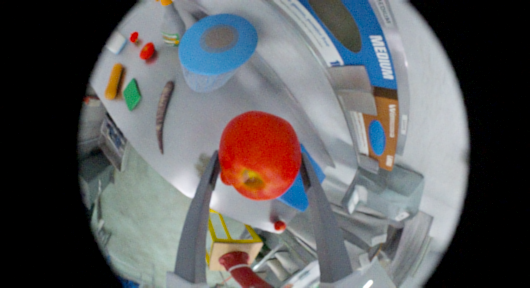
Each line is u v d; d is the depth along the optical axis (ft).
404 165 0.744
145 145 0.778
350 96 0.572
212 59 0.536
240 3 0.439
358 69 0.385
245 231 5.368
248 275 1.333
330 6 0.242
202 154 1.229
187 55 0.432
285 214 2.159
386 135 0.557
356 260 1.404
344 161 1.915
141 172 2.328
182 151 1.090
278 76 1.268
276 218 2.062
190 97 1.007
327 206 0.228
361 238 1.651
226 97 1.227
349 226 2.157
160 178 2.909
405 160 0.698
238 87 1.264
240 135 0.235
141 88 0.559
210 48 0.497
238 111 1.341
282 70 1.160
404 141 0.579
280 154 0.241
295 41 0.719
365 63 0.339
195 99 1.046
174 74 0.802
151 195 2.660
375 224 1.663
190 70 0.491
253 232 2.293
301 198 1.962
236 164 0.251
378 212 1.728
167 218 3.135
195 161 1.197
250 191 0.284
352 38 0.370
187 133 1.086
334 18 0.314
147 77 0.568
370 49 0.250
